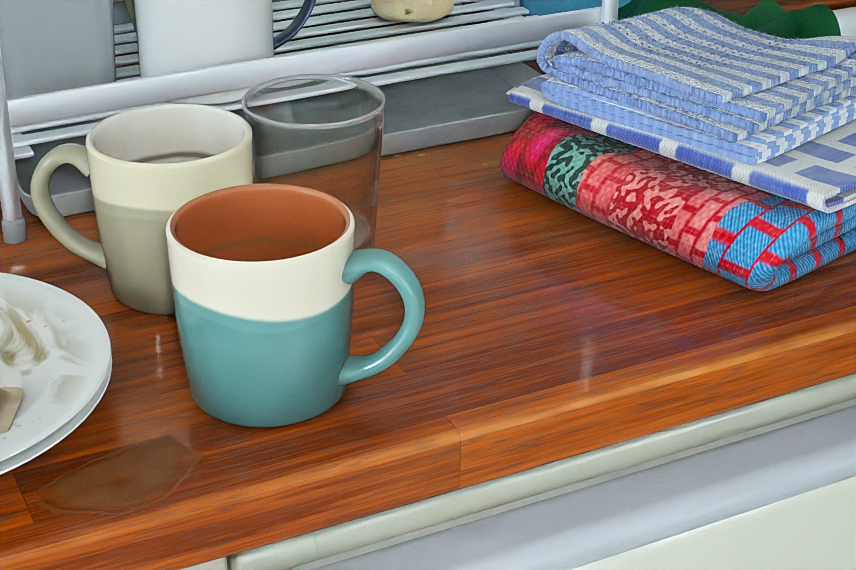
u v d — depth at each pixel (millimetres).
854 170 807
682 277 826
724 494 795
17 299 753
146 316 785
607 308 795
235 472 661
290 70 905
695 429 843
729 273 805
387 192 924
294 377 678
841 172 805
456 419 700
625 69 859
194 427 693
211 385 685
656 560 789
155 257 763
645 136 853
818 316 788
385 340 764
